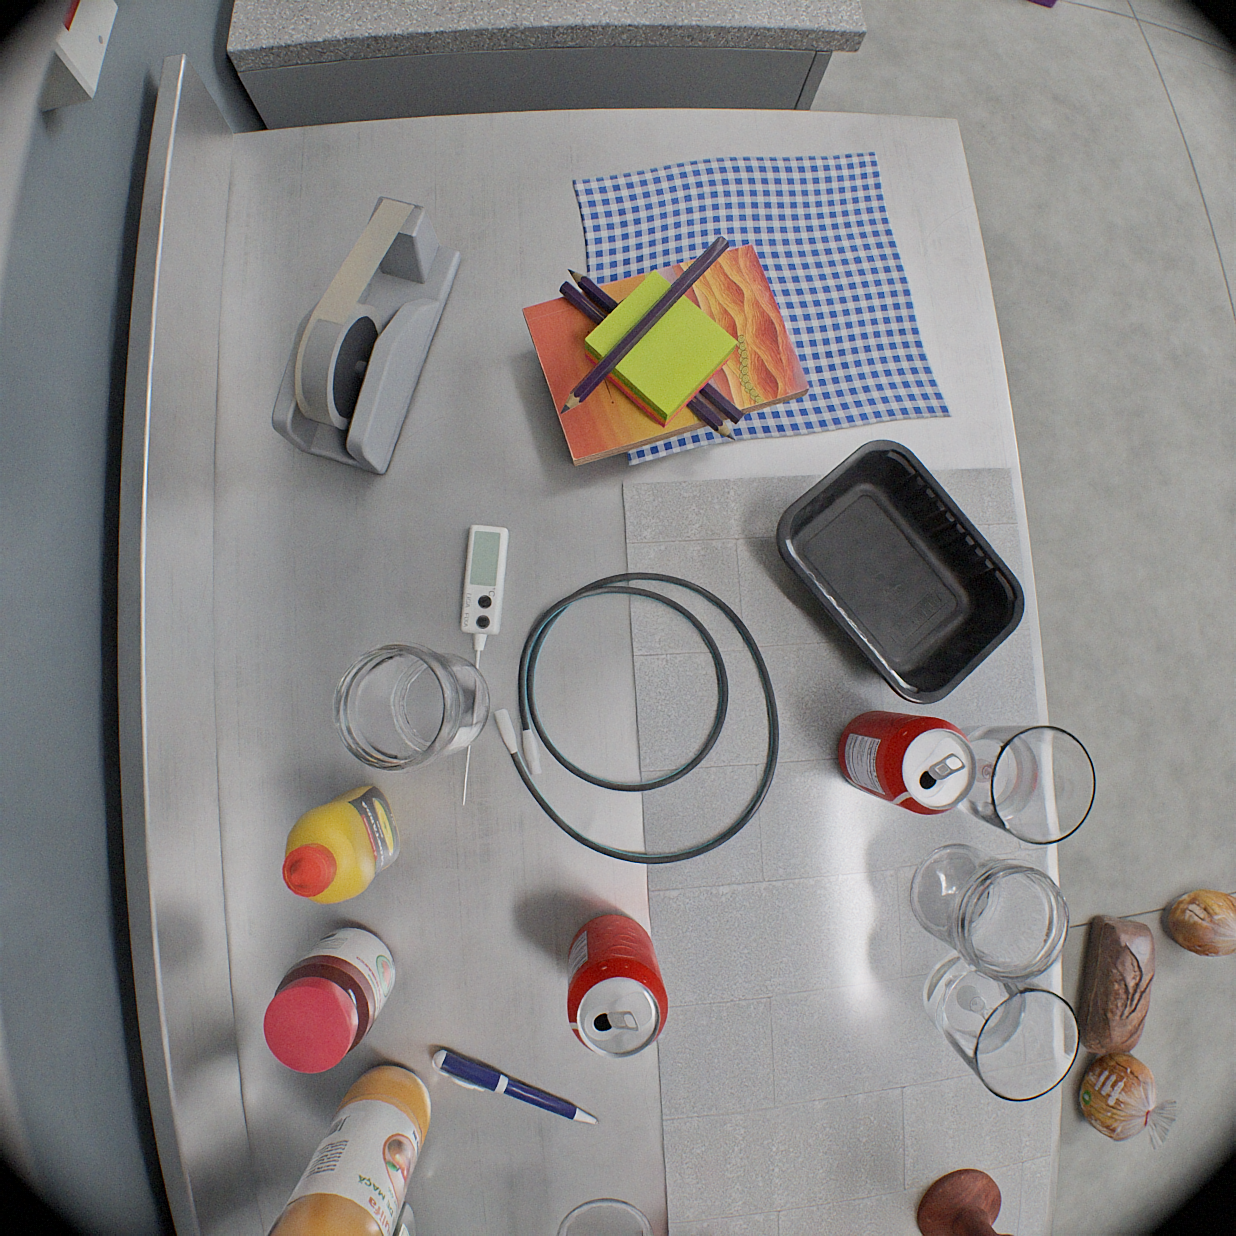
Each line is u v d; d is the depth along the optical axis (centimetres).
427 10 62.1
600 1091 53.4
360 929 53.1
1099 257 162.4
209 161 55.2
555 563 57.3
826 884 55.6
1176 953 146.1
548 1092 53.1
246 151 59.7
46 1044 36.2
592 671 56.6
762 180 61.6
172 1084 42.7
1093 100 167.7
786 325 60.3
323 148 60.1
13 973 34.7
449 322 58.9
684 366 51.2
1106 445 157.2
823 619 57.7
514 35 63.4
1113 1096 131.5
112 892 45.0
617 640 57.0
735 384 55.2
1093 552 154.3
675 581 56.8
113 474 48.6
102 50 38.6
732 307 55.9
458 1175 52.1
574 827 55.3
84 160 43.9
